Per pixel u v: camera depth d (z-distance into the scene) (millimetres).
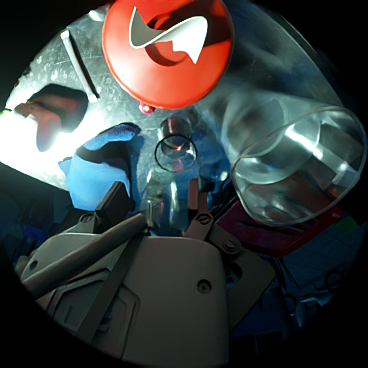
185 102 158
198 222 105
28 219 1276
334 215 445
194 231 97
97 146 263
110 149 295
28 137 210
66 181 321
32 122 207
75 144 297
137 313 52
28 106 213
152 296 57
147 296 57
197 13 110
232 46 132
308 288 3756
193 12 110
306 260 2558
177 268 65
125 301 55
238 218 425
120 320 51
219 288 59
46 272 52
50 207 1483
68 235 84
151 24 116
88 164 257
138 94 150
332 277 3079
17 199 1403
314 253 2428
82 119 271
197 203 113
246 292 73
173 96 152
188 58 129
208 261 67
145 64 131
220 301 55
